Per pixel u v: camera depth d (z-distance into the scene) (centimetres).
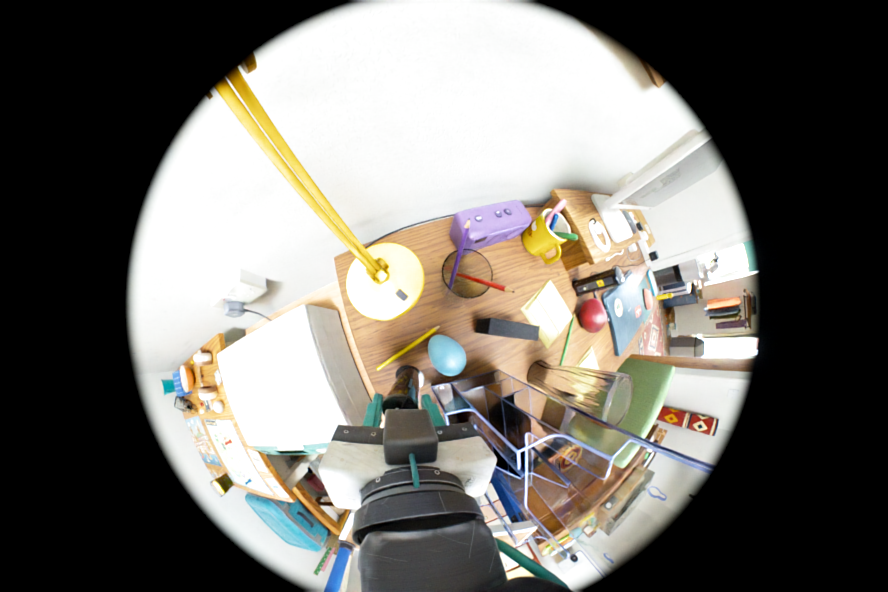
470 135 17.2
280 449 19.2
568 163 25.6
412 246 32.8
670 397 51.0
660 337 141.2
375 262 23.3
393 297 28.8
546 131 16.6
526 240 33.7
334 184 17.6
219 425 17.7
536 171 28.3
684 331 120.8
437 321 31.2
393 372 29.0
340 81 5.1
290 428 20.8
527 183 32.7
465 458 7.7
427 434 7.8
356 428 9.3
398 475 5.5
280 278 30.0
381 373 28.7
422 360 29.9
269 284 29.1
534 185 34.0
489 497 16.0
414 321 30.8
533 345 32.7
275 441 19.2
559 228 30.1
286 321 24.2
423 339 30.0
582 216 28.2
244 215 11.7
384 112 10.6
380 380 28.5
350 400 28.5
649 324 137.3
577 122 13.4
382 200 25.7
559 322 33.2
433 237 33.5
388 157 17.4
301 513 28.6
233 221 10.8
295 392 22.5
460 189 30.1
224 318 25.4
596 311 29.3
